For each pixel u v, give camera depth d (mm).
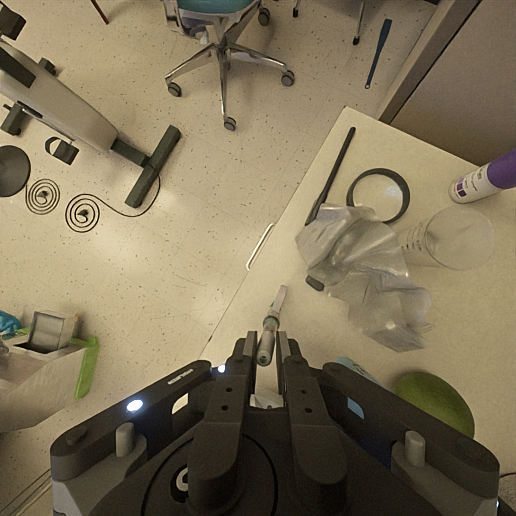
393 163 298
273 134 1252
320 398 77
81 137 1047
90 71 1400
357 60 1233
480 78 247
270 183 1235
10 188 1378
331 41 1255
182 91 1327
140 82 1359
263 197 1233
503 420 265
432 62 258
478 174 244
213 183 1268
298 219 305
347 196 294
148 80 1355
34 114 1040
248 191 1244
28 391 933
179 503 51
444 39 234
